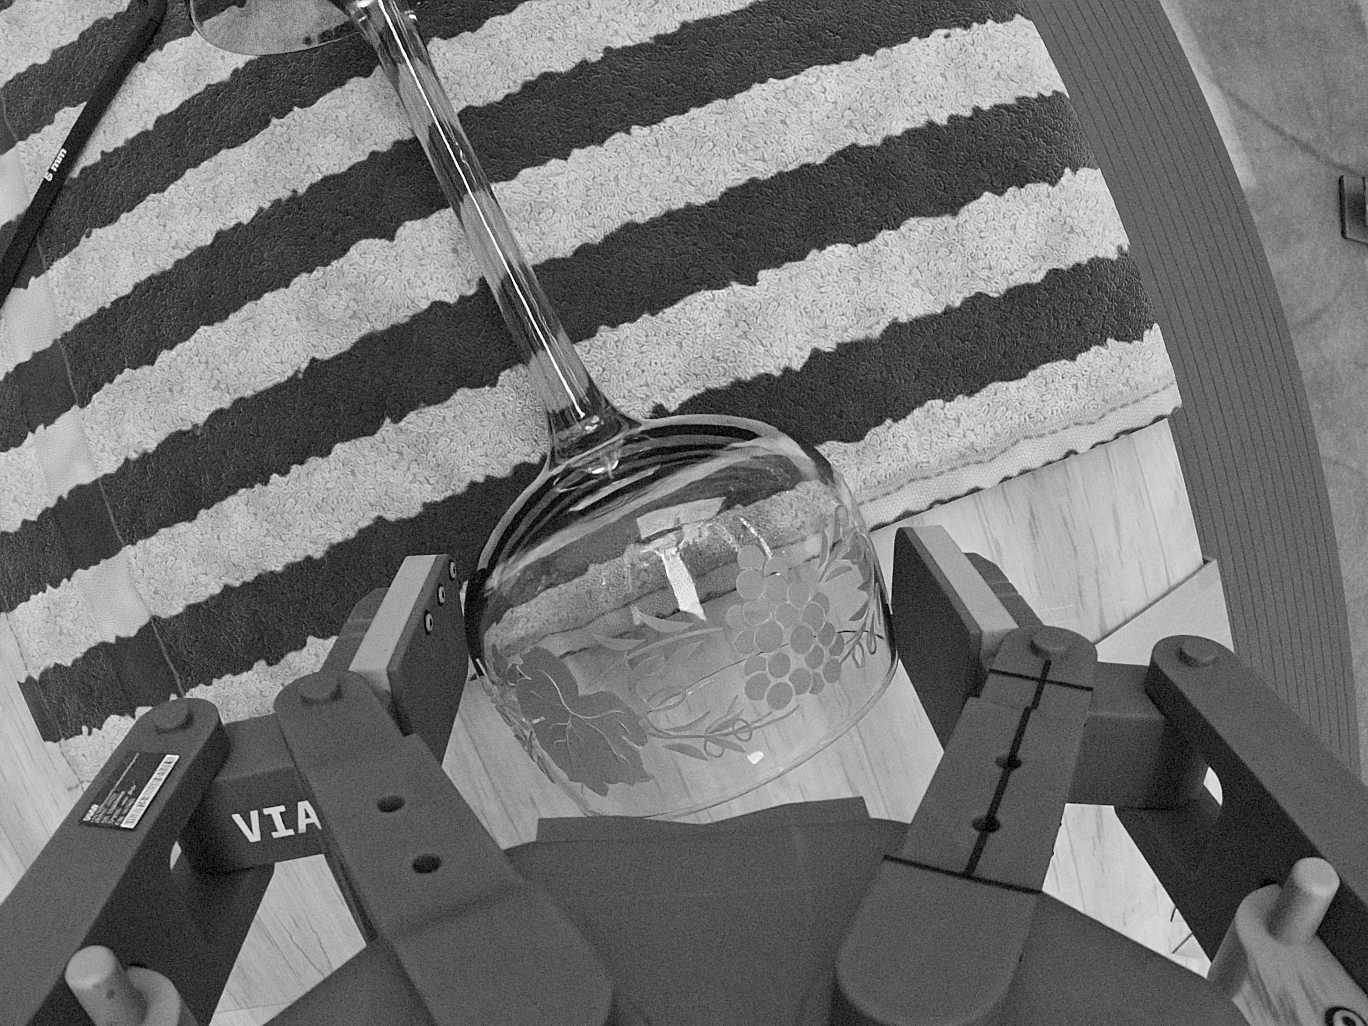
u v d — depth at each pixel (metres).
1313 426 1.073
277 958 0.205
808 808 0.083
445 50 0.170
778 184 0.175
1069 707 0.092
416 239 0.176
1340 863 0.063
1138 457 0.186
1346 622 1.113
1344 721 1.136
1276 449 1.078
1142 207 1.035
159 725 0.091
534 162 0.174
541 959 0.056
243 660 0.189
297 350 0.179
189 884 0.094
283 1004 0.208
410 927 0.061
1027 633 0.107
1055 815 0.069
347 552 0.185
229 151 0.173
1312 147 1.018
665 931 0.068
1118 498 0.187
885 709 0.194
